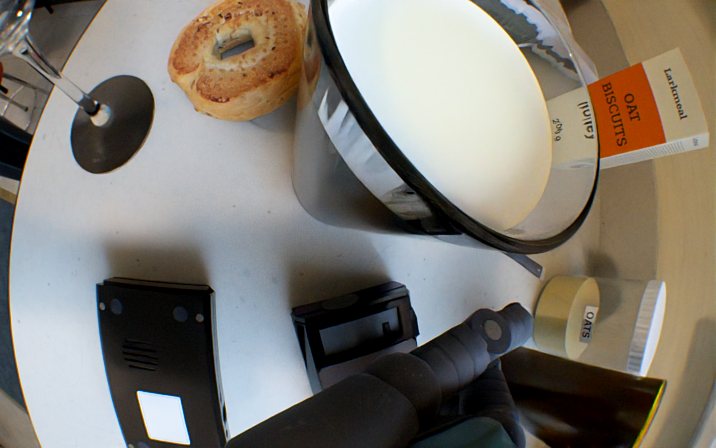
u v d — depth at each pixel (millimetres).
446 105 55
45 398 79
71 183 111
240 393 134
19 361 74
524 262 199
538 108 65
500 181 58
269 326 144
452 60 57
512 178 59
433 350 62
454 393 57
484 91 59
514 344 73
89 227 114
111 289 97
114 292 98
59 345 95
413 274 173
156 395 95
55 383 87
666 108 93
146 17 129
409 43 53
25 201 94
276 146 153
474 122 57
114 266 118
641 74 108
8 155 292
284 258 150
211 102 119
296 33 129
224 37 125
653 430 94
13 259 86
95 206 116
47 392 81
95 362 105
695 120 70
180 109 137
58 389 87
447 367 58
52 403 81
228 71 121
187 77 117
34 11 553
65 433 79
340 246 160
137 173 127
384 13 52
